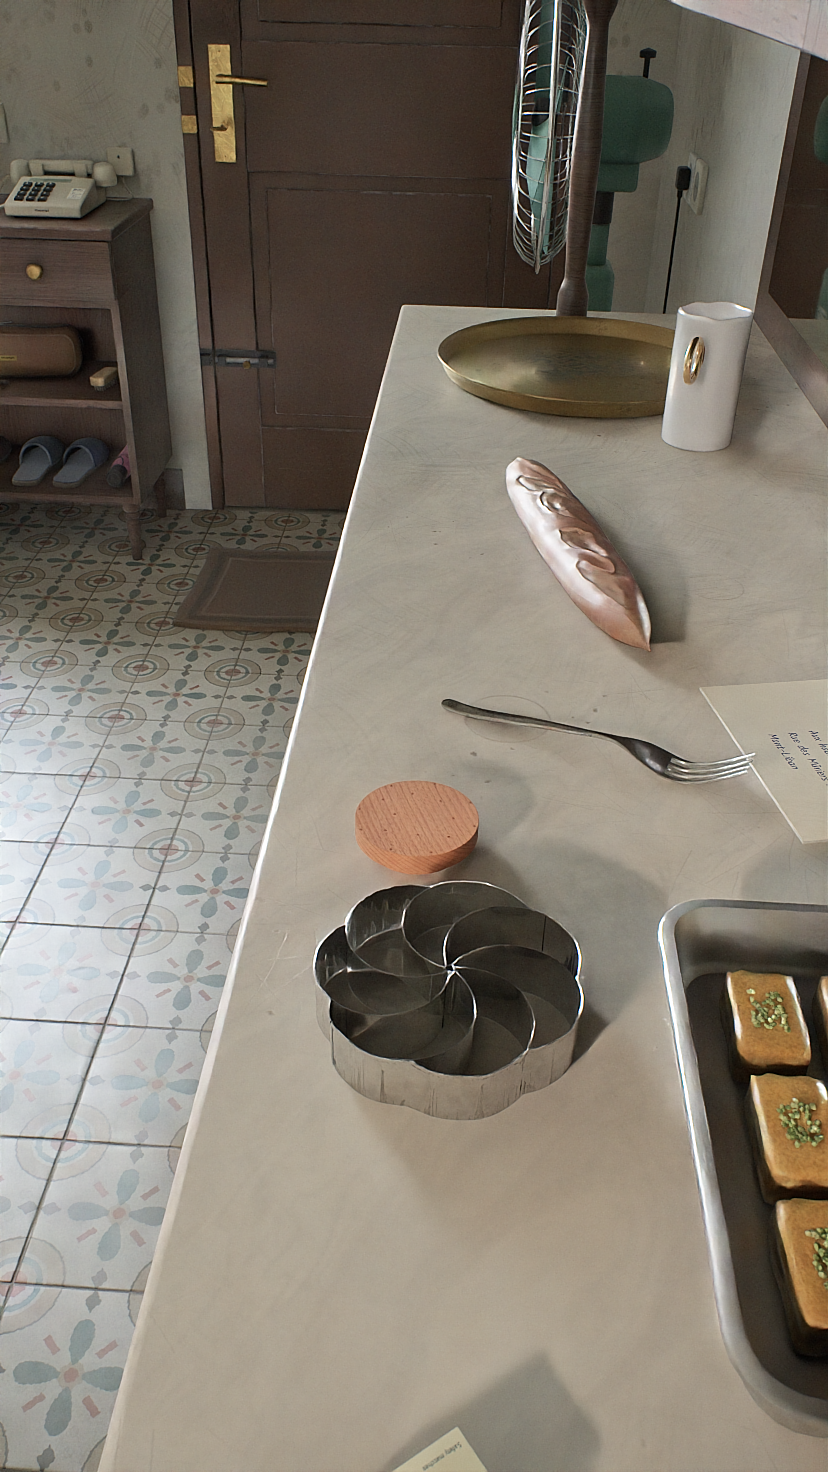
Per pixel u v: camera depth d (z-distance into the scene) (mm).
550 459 1126
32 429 3163
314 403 3121
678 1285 435
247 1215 456
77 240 2565
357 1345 414
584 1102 503
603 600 829
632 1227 454
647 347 1433
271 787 2230
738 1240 449
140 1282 1408
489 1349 414
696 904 556
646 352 1416
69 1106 1617
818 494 1066
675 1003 504
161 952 1864
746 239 1836
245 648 2662
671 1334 420
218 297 2980
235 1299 427
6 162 2832
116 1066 1675
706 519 1015
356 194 2832
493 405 1253
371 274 2931
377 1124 492
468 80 2680
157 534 3156
